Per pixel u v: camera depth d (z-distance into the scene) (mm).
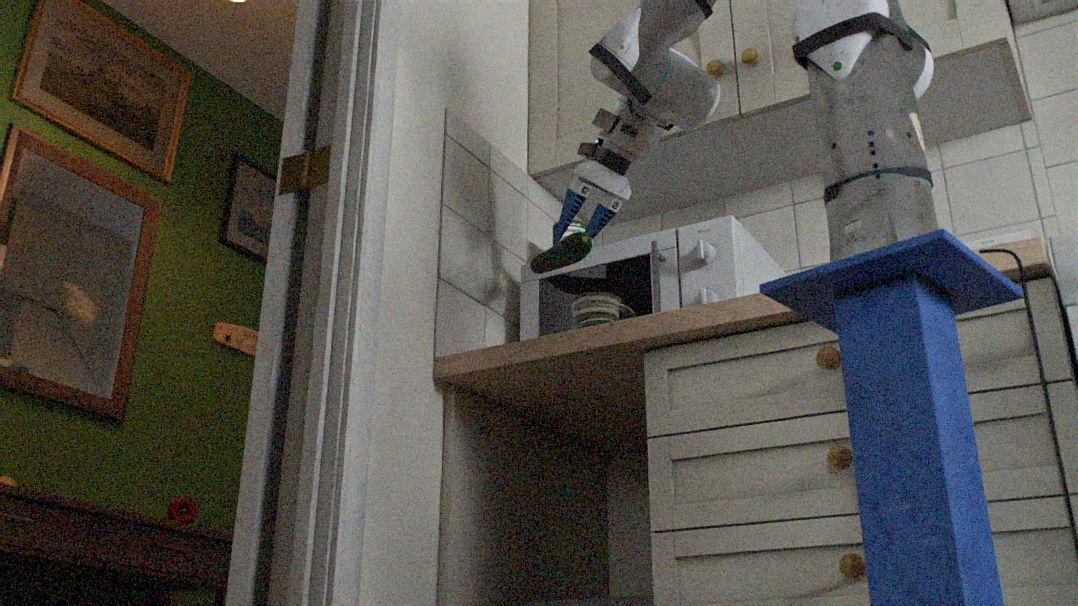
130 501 2959
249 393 3443
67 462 2812
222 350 3379
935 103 1995
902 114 1269
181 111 3405
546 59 2367
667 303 1861
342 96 1828
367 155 1764
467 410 1843
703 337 1601
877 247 1190
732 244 1835
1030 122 2041
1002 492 1306
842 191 1255
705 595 1466
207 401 3280
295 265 1795
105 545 2490
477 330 1956
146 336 3127
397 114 1885
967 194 2056
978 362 1384
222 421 3317
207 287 3380
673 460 1563
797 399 1489
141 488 3000
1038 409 1318
